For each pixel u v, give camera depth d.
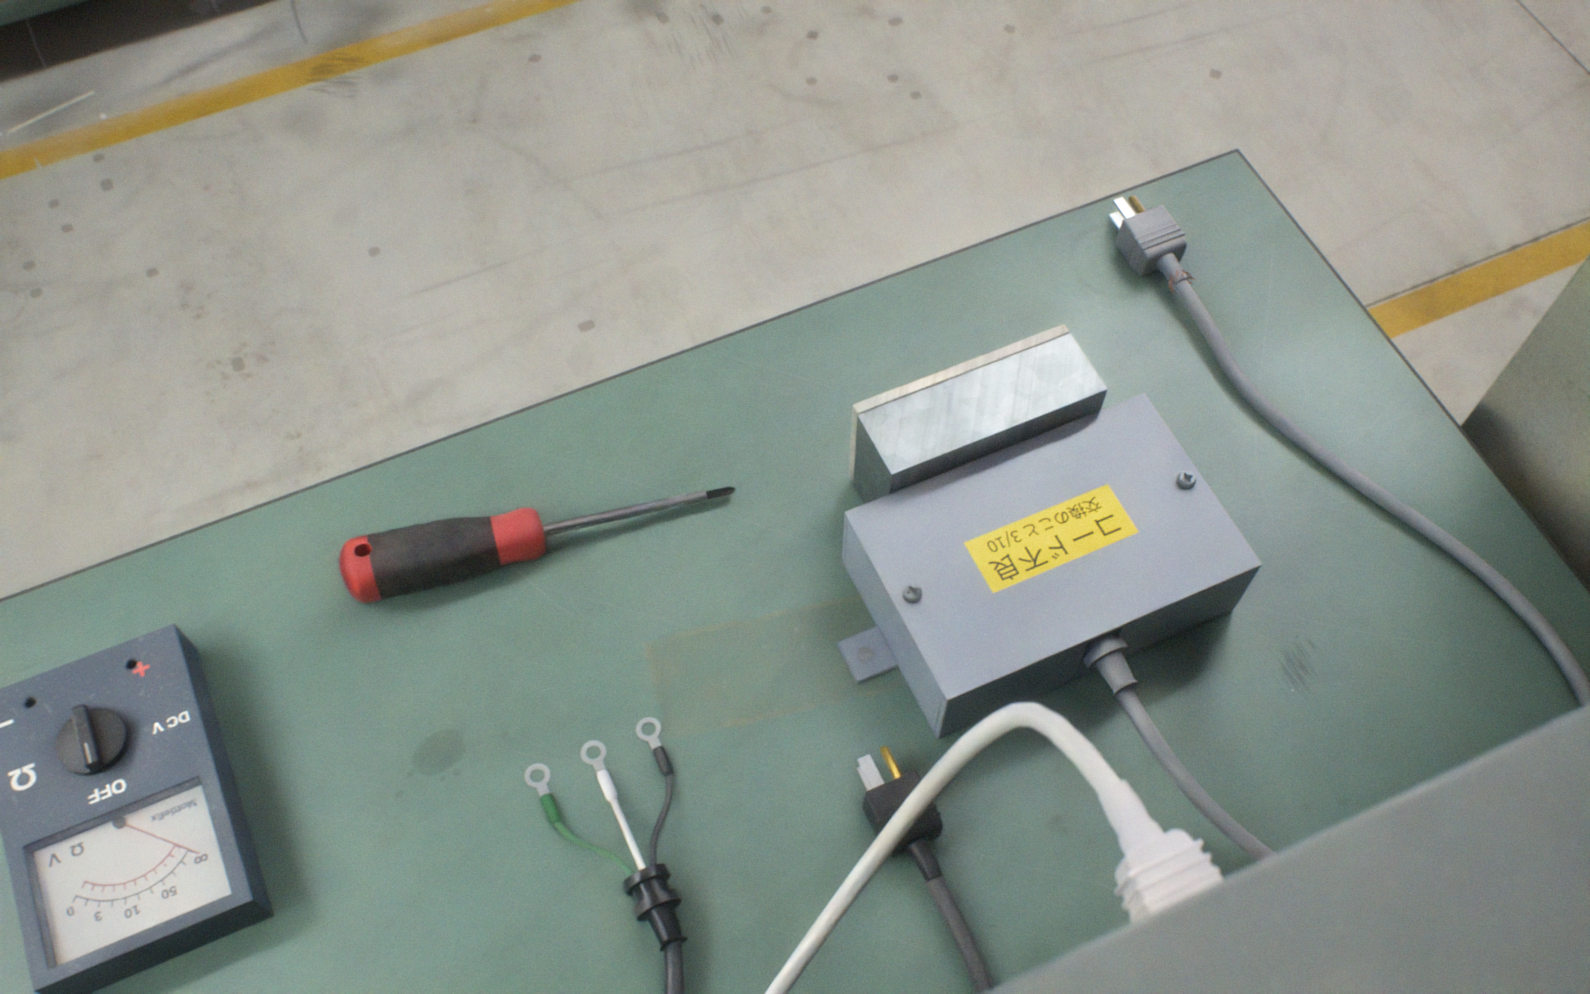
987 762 0.707
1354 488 0.781
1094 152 1.952
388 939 0.667
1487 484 0.782
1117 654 0.689
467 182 1.926
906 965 0.662
